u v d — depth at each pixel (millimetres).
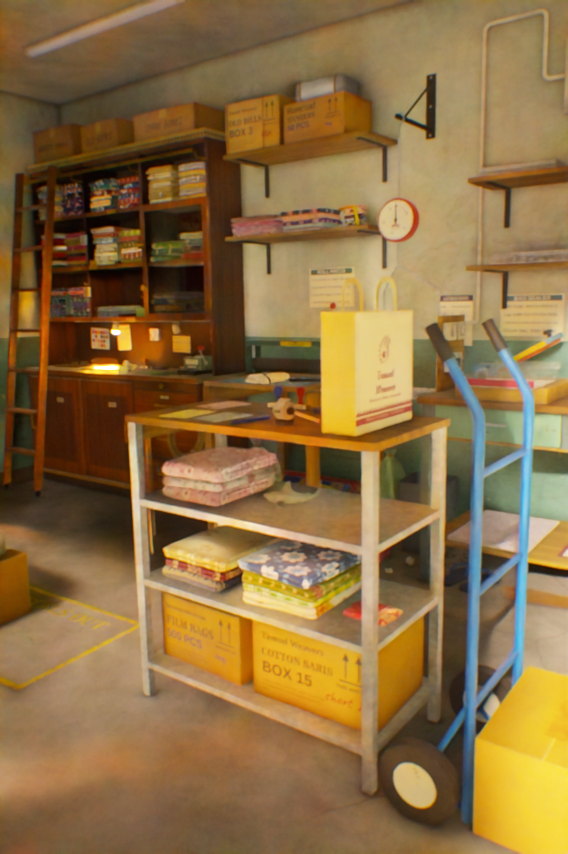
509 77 3257
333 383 1767
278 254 4173
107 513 4348
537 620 2785
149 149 4257
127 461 4614
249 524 1930
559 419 2734
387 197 3707
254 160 3960
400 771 1716
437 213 3558
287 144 3661
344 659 1881
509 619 2798
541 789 1549
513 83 3251
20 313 5032
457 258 3530
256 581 2013
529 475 1827
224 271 4196
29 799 1822
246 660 2124
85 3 3426
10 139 4856
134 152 4335
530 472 1826
